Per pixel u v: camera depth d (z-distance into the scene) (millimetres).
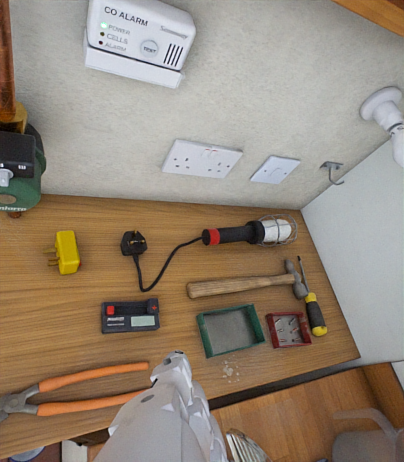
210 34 413
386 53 504
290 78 506
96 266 602
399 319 699
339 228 839
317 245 904
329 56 485
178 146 577
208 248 738
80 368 507
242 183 755
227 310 662
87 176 611
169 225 723
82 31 377
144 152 586
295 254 854
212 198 787
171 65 396
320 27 439
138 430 65
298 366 684
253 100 530
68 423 467
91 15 333
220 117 549
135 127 527
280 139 638
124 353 547
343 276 826
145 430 65
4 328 491
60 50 391
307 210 939
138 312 581
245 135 604
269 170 715
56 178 597
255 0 389
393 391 692
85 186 637
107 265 612
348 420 671
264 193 821
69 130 503
